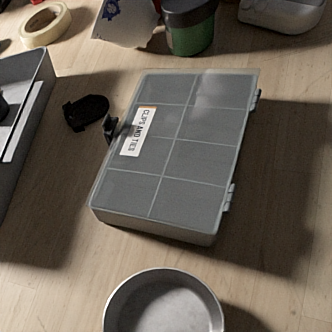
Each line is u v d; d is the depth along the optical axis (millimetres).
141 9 323
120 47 400
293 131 265
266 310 235
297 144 260
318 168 246
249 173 273
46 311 323
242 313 243
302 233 238
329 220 231
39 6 536
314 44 280
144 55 375
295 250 237
